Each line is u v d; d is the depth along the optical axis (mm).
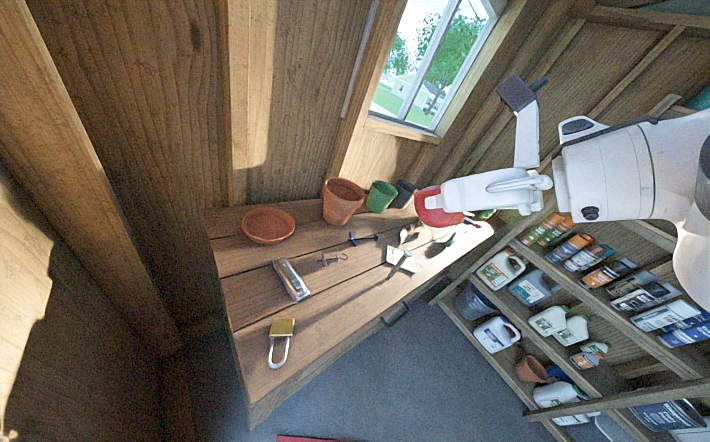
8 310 268
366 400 1072
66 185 359
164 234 645
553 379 1363
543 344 1203
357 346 1263
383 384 1158
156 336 763
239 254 506
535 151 222
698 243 115
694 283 132
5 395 244
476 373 1426
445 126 1073
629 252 1181
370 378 1157
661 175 147
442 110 1066
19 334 277
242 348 367
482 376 1426
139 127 451
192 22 396
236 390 920
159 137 481
